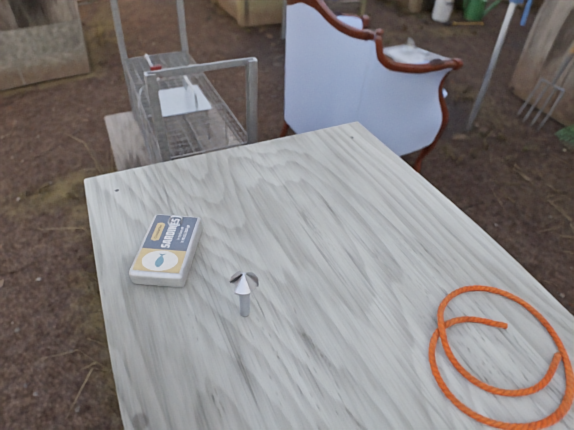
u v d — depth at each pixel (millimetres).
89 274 1515
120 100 2560
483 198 1947
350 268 503
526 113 2669
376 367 407
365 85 1506
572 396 379
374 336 434
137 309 448
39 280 1481
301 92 1773
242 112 2510
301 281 485
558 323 450
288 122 2020
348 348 422
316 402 379
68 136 2228
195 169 648
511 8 1927
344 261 512
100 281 475
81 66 2805
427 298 474
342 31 1405
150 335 425
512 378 399
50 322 1350
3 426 1088
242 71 2976
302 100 1791
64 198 1834
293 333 432
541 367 408
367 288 481
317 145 716
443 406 378
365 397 384
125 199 586
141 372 394
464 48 3570
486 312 461
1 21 2400
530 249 1697
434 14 4163
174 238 498
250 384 390
